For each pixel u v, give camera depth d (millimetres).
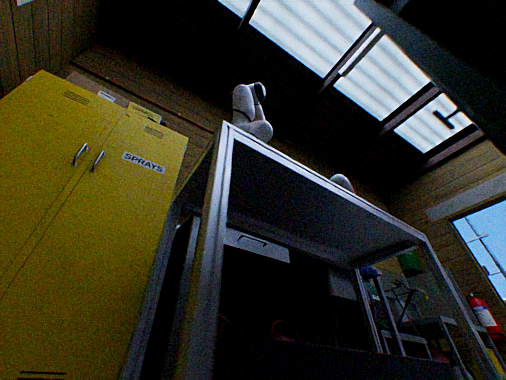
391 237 1160
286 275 1836
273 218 1049
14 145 1042
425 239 1121
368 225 1079
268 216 1038
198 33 2503
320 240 1197
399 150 3835
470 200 3163
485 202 3020
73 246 954
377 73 2872
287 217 1041
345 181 1329
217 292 390
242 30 2330
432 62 304
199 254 435
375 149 3787
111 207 1122
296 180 799
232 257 1340
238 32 2344
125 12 2385
